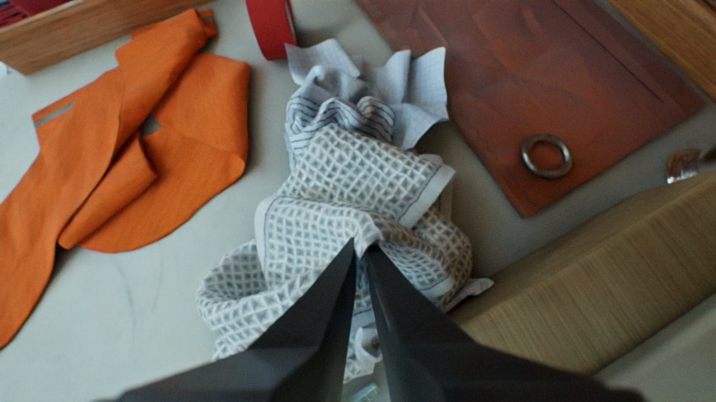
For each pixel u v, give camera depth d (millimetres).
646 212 130
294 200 138
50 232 185
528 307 113
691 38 207
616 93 207
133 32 248
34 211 197
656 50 228
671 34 216
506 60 219
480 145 196
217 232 191
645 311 111
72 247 185
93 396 162
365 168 147
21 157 214
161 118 217
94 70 239
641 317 110
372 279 87
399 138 189
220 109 205
